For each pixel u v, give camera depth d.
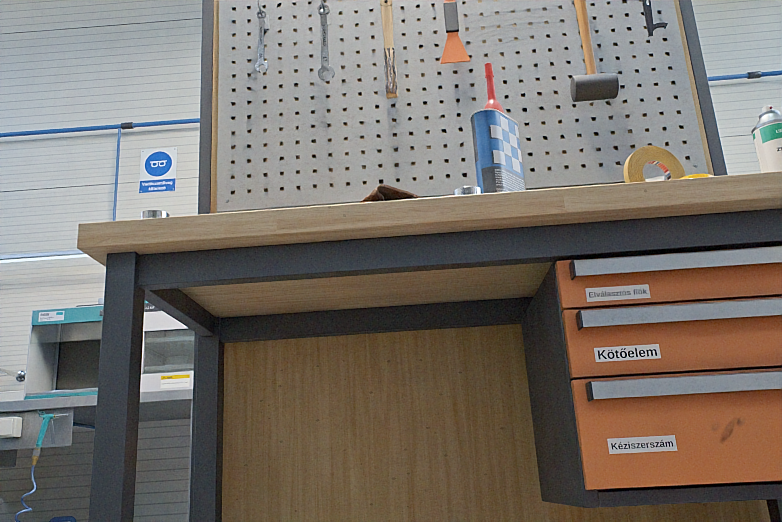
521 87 1.692
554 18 1.741
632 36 1.713
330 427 1.504
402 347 1.545
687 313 1.011
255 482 1.481
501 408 1.494
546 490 1.304
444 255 1.070
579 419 0.999
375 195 1.063
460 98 1.693
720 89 3.848
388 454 1.481
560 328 1.063
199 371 1.479
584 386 1.012
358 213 1.050
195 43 4.139
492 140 1.132
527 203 1.039
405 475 1.467
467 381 1.515
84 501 3.421
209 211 1.667
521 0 1.762
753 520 1.403
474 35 1.741
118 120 4.020
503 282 1.375
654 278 1.051
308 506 1.461
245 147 1.690
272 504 1.466
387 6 1.733
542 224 1.072
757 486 0.979
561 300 1.054
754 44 3.913
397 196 1.074
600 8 1.741
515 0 1.763
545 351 1.207
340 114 1.700
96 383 3.265
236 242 1.074
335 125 1.693
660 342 1.024
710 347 1.017
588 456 0.984
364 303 1.473
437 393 1.511
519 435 1.476
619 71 1.708
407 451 1.480
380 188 1.059
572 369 1.020
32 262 3.799
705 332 1.024
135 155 3.950
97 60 4.145
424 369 1.528
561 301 1.055
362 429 1.499
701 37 3.947
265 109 1.717
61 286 3.749
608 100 1.668
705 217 1.063
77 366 3.294
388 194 1.073
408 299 1.461
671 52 1.694
